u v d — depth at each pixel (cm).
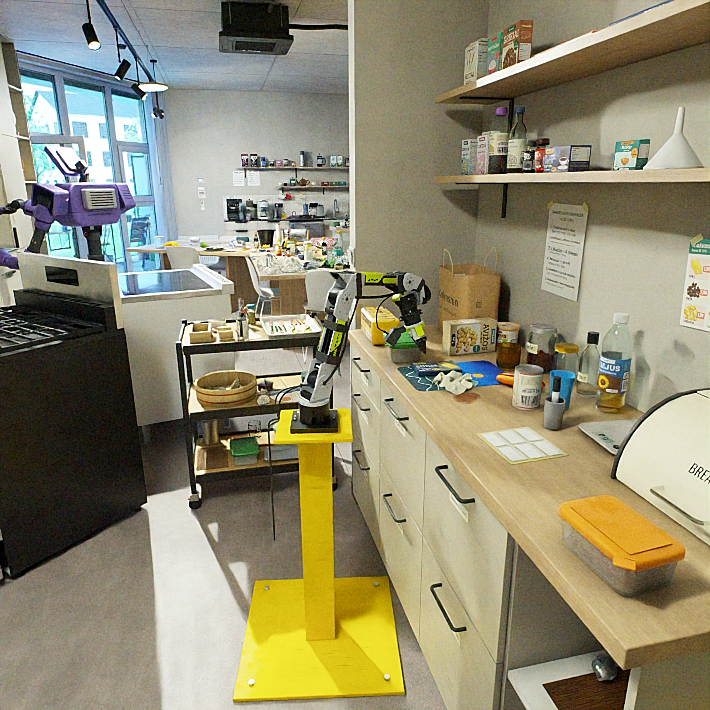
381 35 213.4
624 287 156.3
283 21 487.9
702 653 80.7
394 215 234.6
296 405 264.3
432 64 220.8
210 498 276.9
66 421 227.0
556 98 180.8
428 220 238.6
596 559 89.5
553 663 122.5
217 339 258.5
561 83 175.8
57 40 603.3
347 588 213.3
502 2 209.3
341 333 164.7
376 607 203.6
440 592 152.6
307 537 176.9
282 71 777.5
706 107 126.1
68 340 222.7
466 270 238.0
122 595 212.0
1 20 528.7
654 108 140.9
